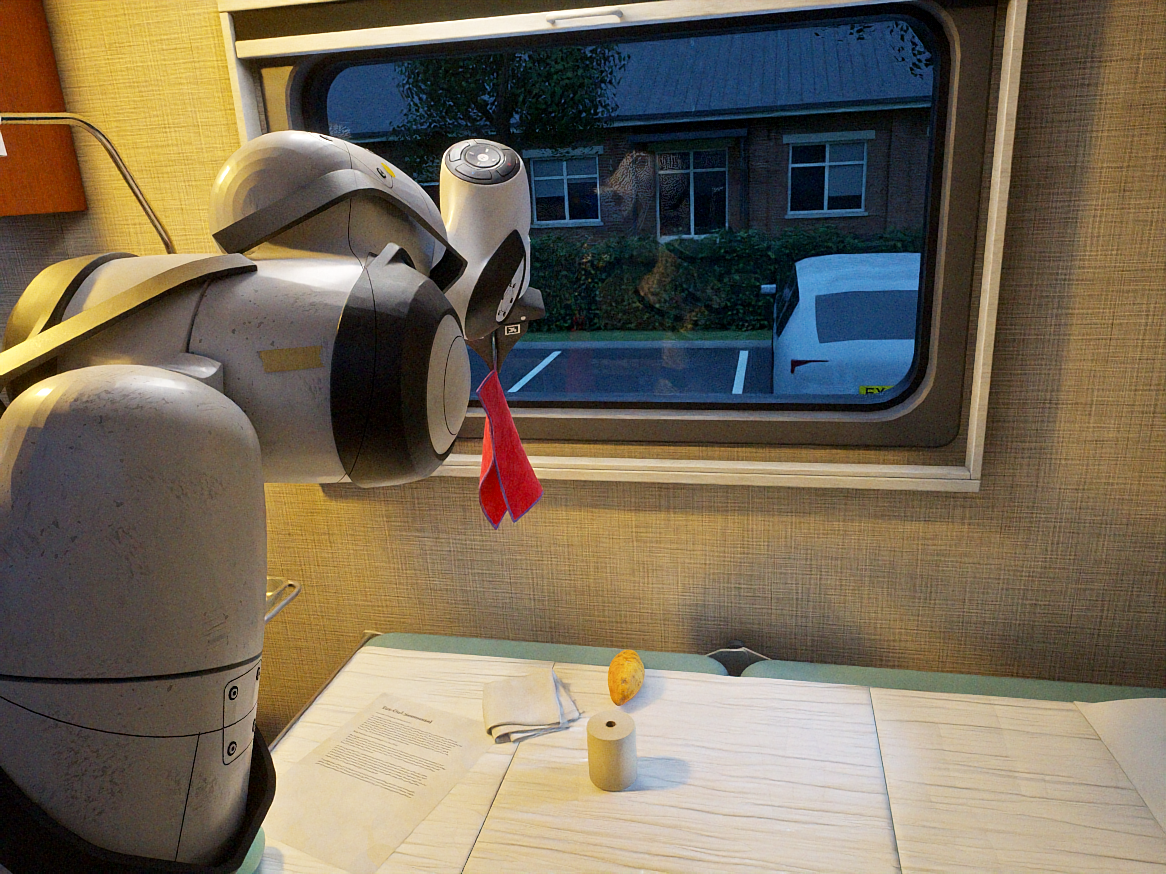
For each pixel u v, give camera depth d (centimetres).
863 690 118.7
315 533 147.4
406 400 36.7
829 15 109.1
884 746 107.2
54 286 38.2
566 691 121.4
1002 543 122.3
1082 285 109.7
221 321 36.6
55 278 38.7
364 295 37.4
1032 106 104.8
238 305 36.9
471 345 100.9
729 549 131.7
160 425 29.9
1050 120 104.9
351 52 123.6
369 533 145.0
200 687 30.1
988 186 108.6
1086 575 121.1
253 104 124.8
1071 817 94.3
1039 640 125.5
